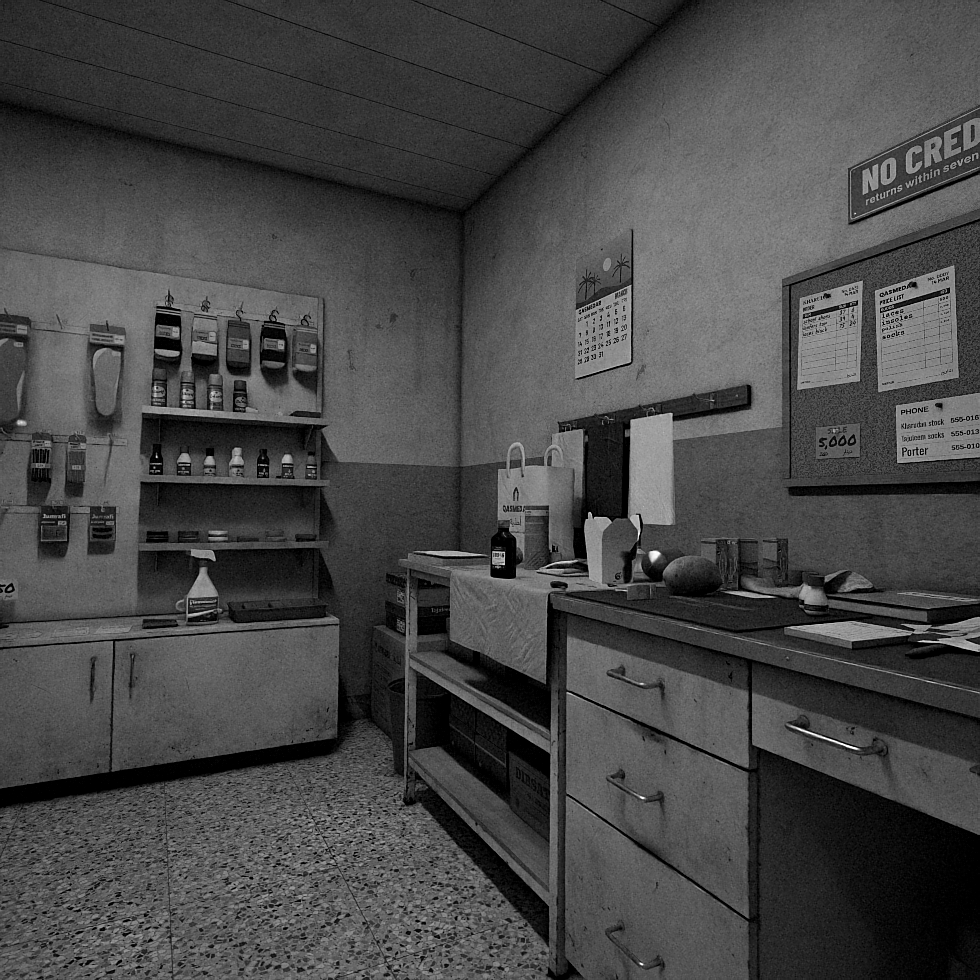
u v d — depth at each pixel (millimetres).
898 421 1283
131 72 2184
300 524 2784
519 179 2697
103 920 1481
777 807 903
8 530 2320
